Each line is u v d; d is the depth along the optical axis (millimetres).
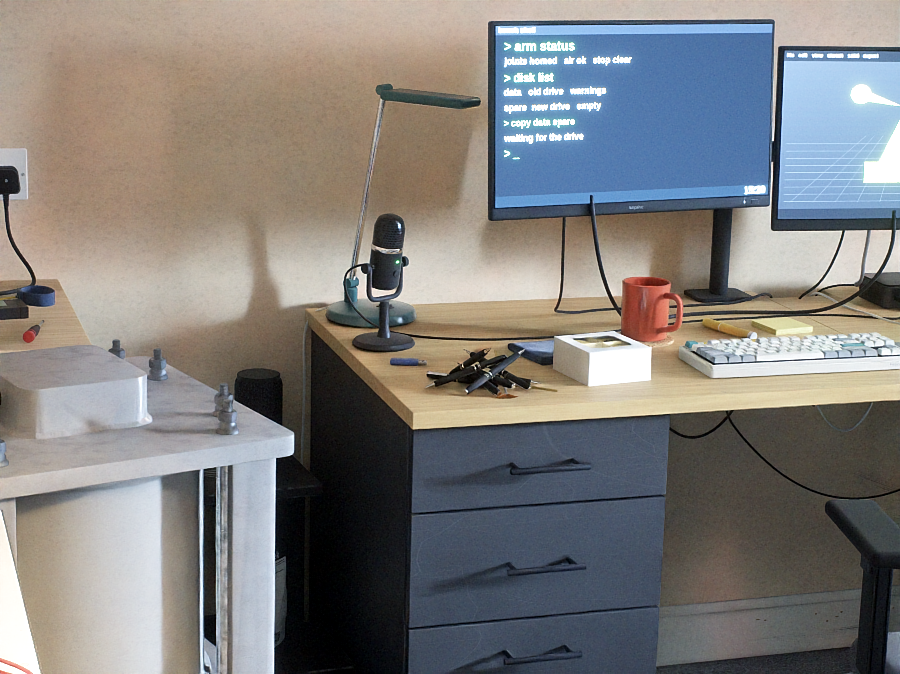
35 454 2185
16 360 2365
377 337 3131
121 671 2282
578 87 3138
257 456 2265
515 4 3389
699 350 3043
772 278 3666
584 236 3531
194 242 3317
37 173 3211
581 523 2900
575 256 3535
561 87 3125
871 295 3558
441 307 3436
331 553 3307
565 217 3178
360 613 3127
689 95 3226
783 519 3798
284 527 3310
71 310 3023
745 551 3789
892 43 3626
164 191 3281
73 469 2140
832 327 3360
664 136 3219
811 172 3347
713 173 3269
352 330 3243
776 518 3793
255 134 3305
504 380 2868
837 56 3321
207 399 2435
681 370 3034
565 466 2827
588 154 3165
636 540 2935
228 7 3241
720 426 3708
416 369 2997
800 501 3800
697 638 3785
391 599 2934
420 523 2821
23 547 2217
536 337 3215
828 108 3334
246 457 2257
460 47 3378
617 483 2902
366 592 3082
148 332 3330
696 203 3266
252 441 2260
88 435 2265
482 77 3402
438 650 2878
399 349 3100
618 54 3159
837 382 2986
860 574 3882
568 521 2893
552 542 2893
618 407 2850
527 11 3399
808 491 3800
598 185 3182
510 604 2896
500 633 2902
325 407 3302
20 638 1526
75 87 3197
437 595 2856
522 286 3518
